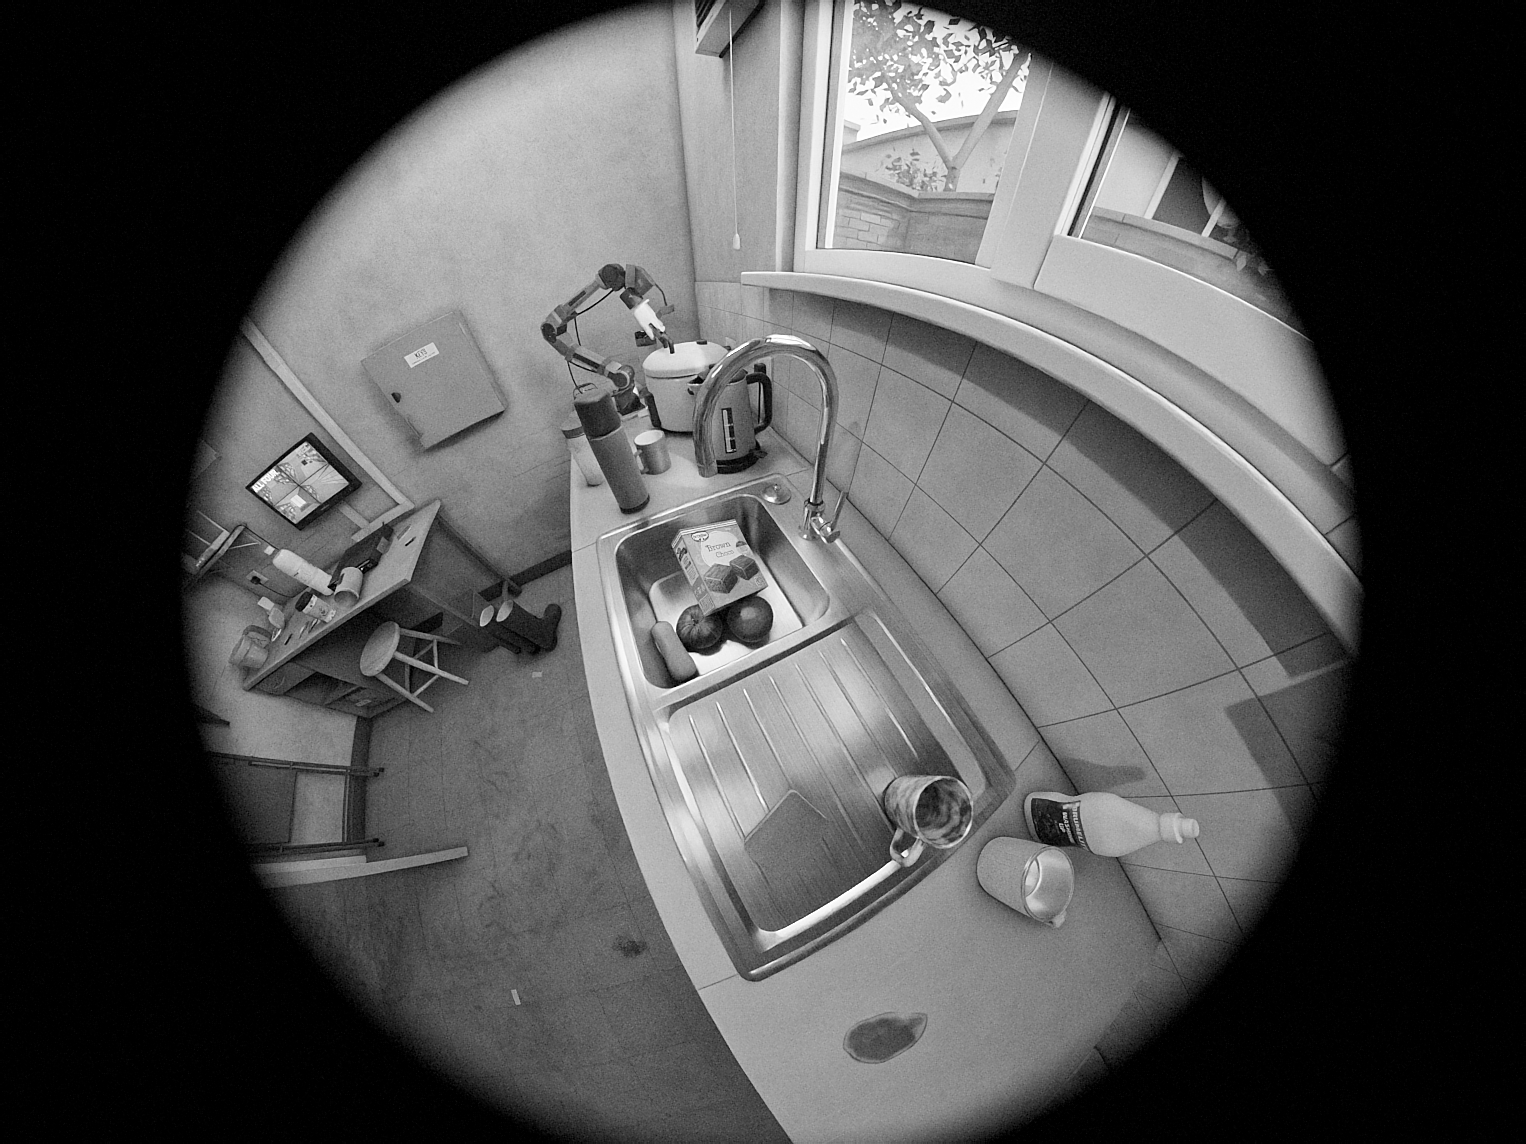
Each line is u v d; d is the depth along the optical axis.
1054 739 0.326
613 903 0.716
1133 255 0.088
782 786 0.335
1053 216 0.117
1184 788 0.146
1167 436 0.104
